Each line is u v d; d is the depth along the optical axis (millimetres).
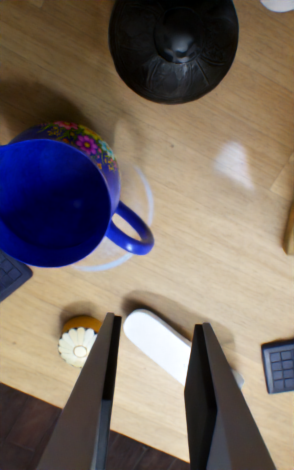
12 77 414
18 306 495
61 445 79
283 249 461
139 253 367
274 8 377
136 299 490
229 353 511
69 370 522
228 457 81
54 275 482
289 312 492
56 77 414
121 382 527
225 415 90
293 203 446
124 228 462
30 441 1847
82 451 78
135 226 413
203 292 485
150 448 1849
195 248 468
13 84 417
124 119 425
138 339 479
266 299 487
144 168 441
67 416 85
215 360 107
